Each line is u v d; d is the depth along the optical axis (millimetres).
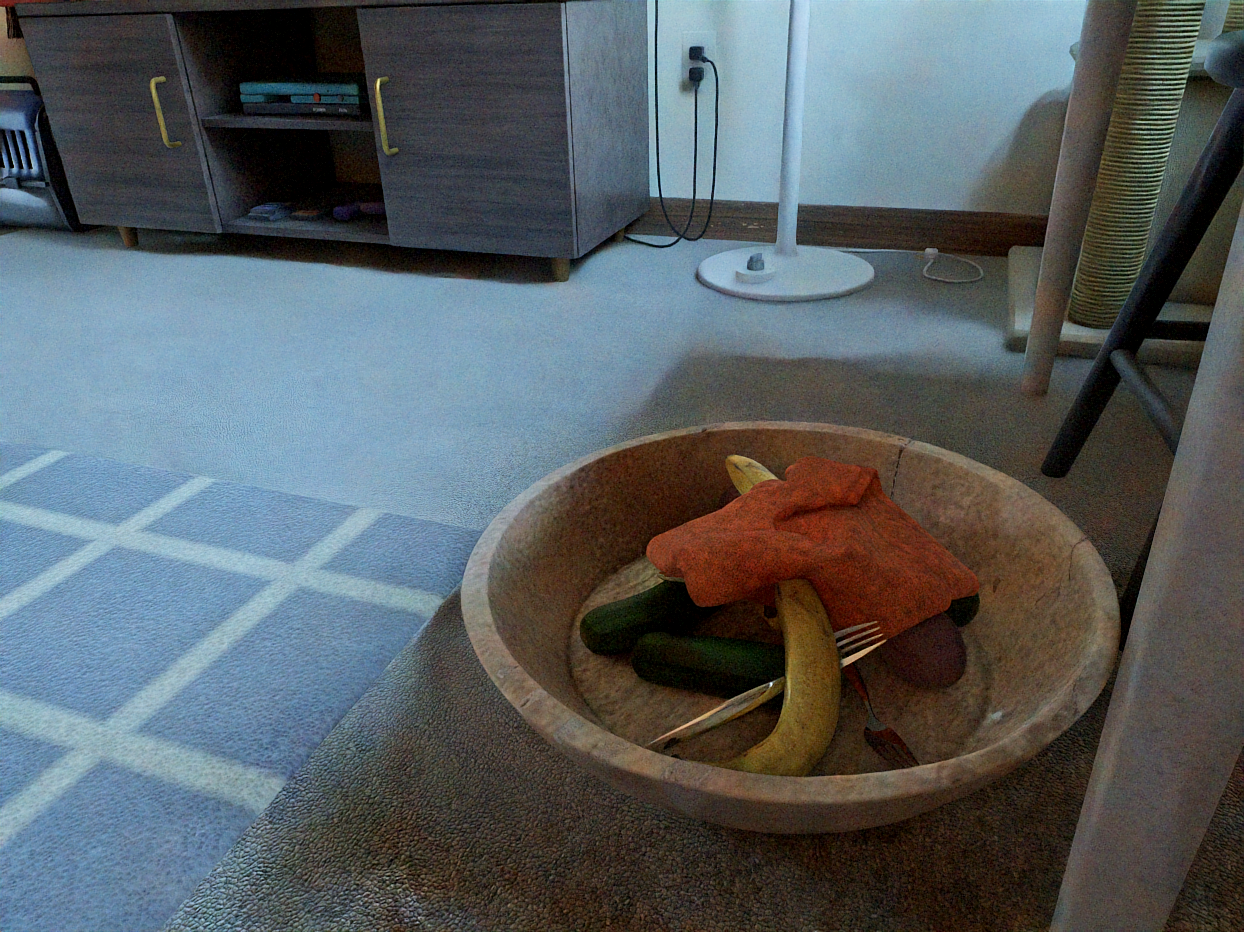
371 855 601
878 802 504
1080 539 716
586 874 583
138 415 1246
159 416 1240
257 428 1196
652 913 557
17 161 2149
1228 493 316
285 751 678
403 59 1586
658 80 1880
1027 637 701
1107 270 1283
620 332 1476
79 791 651
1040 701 612
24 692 746
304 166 2123
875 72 1730
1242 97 753
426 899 571
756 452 910
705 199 1952
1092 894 420
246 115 1845
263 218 1927
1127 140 1207
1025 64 1638
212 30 1820
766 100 1822
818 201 1875
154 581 881
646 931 547
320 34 2104
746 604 794
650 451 892
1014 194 1739
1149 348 1271
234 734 696
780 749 600
